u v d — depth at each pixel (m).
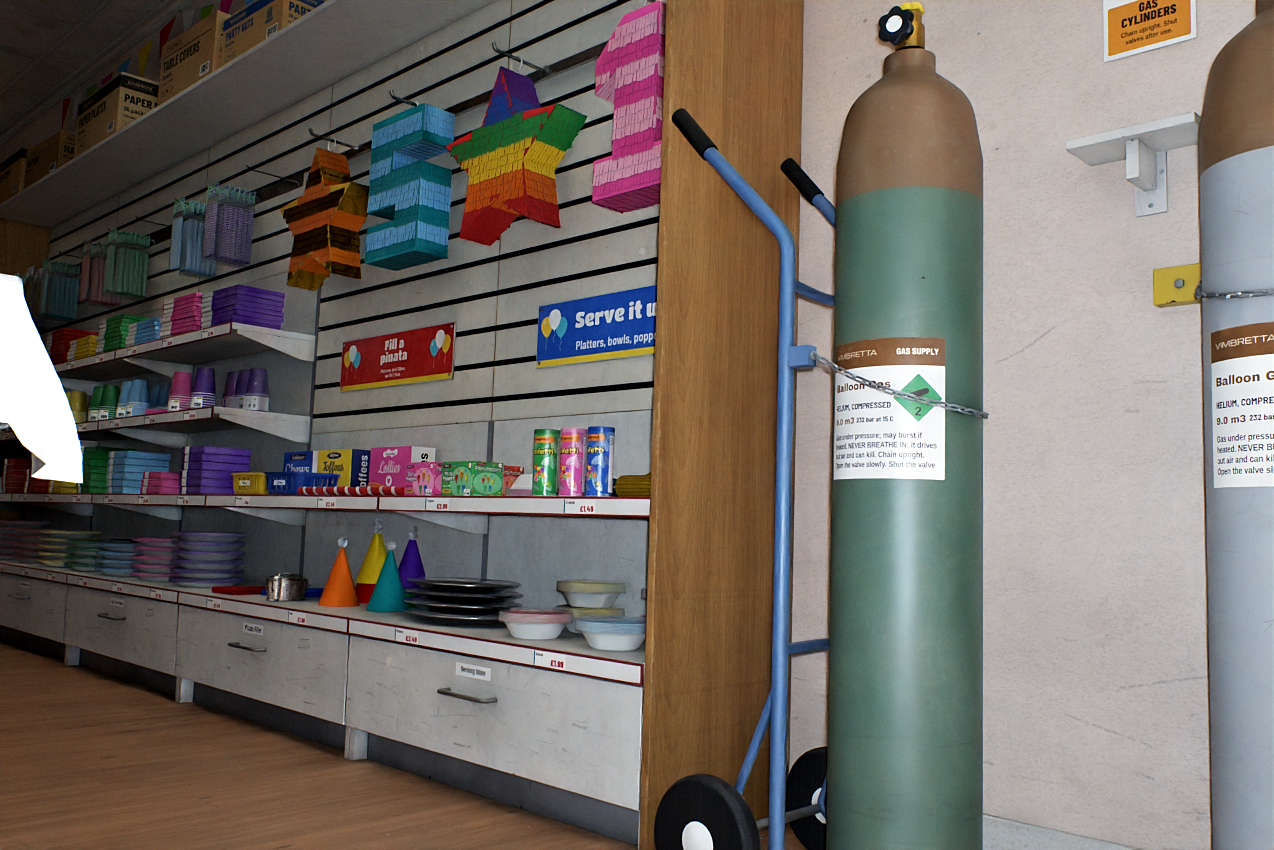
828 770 1.619
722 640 2.028
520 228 2.917
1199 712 1.651
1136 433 1.756
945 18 2.081
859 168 1.646
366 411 3.402
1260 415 1.352
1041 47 1.936
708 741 1.985
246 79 3.727
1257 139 1.385
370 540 3.291
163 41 4.818
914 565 1.539
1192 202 1.729
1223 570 1.389
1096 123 1.852
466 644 2.251
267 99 3.899
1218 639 1.395
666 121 1.990
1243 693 1.345
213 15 3.781
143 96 4.429
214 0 4.592
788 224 2.245
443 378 3.092
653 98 2.325
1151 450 1.737
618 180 2.379
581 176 2.760
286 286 3.835
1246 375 1.372
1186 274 1.695
